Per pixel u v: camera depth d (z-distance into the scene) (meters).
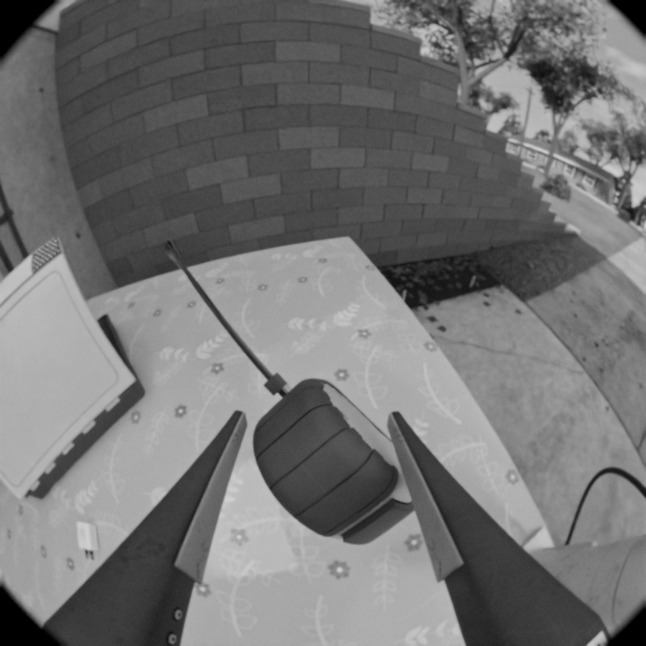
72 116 0.482
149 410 0.312
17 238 0.390
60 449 0.178
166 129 0.884
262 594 0.150
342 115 1.188
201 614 0.111
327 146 1.316
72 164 0.686
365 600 0.149
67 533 0.116
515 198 2.112
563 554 0.093
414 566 0.177
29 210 0.444
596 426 0.938
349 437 0.069
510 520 0.196
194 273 0.589
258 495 0.245
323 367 0.389
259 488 0.252
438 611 0.124
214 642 0.082
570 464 0.823
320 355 0.406
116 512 0.182
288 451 0.071
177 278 0.576
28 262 0.162
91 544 0.120
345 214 1.722
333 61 0.899
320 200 1.578
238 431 0.076
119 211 1.065
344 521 0.062
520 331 1.615
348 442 0.068
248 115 1.025
